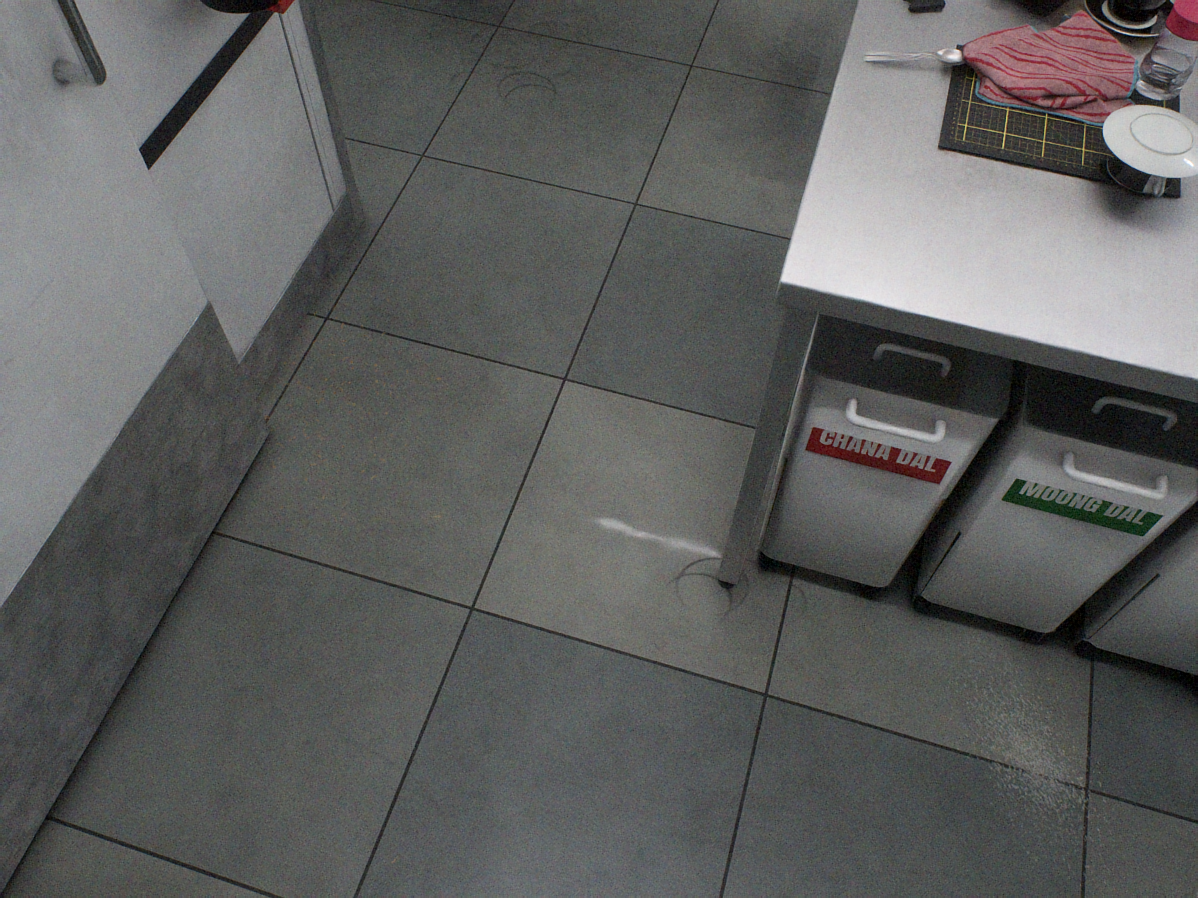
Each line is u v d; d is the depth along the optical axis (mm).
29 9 1198
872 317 1191
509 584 1903
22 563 1435
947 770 1728
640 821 1674
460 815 1675
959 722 1773
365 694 1784
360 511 1982
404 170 2504
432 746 1736
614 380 2165
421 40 2784
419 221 2410
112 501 1601
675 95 2675
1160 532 1454
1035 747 1751
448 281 2309
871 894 1619
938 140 1326
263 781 1700
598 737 1749
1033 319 1163
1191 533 1453
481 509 1989
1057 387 1769
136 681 1790
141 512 1686
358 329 2229
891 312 1175
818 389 1407
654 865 1638
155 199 1515
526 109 2635
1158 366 1129
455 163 2521
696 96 2674
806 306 1208
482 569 1919
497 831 1662
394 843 1650
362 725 1754
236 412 1905
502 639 1843
